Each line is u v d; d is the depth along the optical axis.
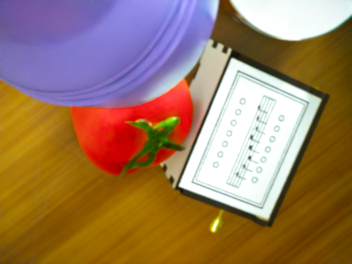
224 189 0.266
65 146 0.287
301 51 0.303
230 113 0.257
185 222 0.313
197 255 0.320
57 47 0.086
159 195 0.305
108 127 0.234
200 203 0.312
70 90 0.091
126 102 0.109
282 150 0.268
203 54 0.290
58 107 0.282
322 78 0.309
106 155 0.241
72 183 0.293
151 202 0.305
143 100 0.115
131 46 0.087
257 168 0.267
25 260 0.298
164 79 0.107
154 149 0.251
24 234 0.294
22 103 0.277
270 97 0.259
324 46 0.305
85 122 0.238
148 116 0.236
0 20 0.067
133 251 0.310
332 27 0.252
